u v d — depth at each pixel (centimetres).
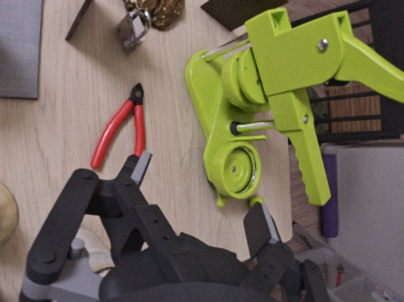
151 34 36.8
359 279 126.9
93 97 32.2
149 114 36.6
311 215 193.4
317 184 33.7
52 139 29.6
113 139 33.7
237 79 34.2
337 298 105.9
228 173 38.7
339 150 195.6
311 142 32.8
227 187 36.2
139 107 34.7
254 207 19.1
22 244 27.5
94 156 31.5
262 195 50.7
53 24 29.3
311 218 193.4
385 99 69.3
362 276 128.8
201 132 42.0
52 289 8.4
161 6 34.5
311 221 193.4
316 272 14.8
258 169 40.2
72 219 10.1
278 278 12.1
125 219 12.0
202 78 39.8
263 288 10.8
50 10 29.0
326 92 206.3
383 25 66.3
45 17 28.7
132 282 9.2
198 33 41.7
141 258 10.3
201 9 42.0
